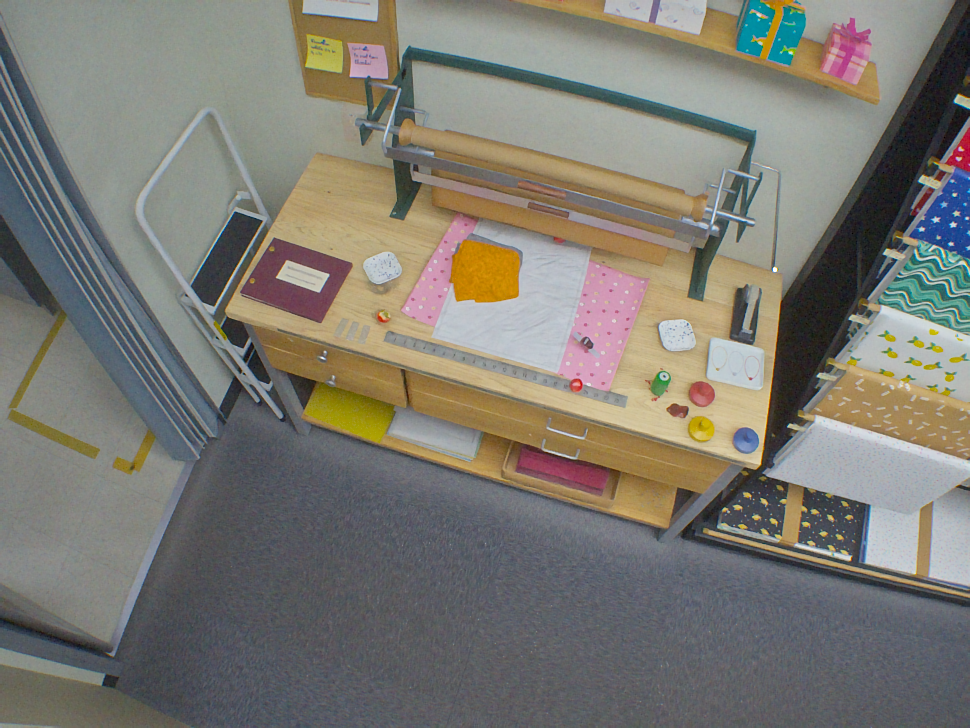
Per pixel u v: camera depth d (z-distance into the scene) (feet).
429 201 6.674
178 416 7.330
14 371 8.938
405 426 8.096
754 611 7.843
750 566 8.098
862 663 7.516
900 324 4.797
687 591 7.954
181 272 6.816
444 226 6.541
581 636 7.697
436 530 8.221
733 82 4.873
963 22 3.574
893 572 7.562
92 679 6.613
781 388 7.625
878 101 4.090
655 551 8.173
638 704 7.343
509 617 7.779
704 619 7.801
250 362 8.254
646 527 8.307
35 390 8.819
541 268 6.353
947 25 3.646
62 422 8.624
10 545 7.789
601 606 7.861
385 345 5.950
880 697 7.307
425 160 4.921
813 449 5.977
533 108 5.713
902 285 4.694
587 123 5.681
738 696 7.375
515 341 6.002
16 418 8.608
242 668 7.361
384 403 8.362
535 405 5.820
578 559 8.111
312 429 8.745
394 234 6.483
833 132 4.919
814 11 4.126
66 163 4.241
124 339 5.821
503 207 5.881
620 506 7.879
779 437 6.021
